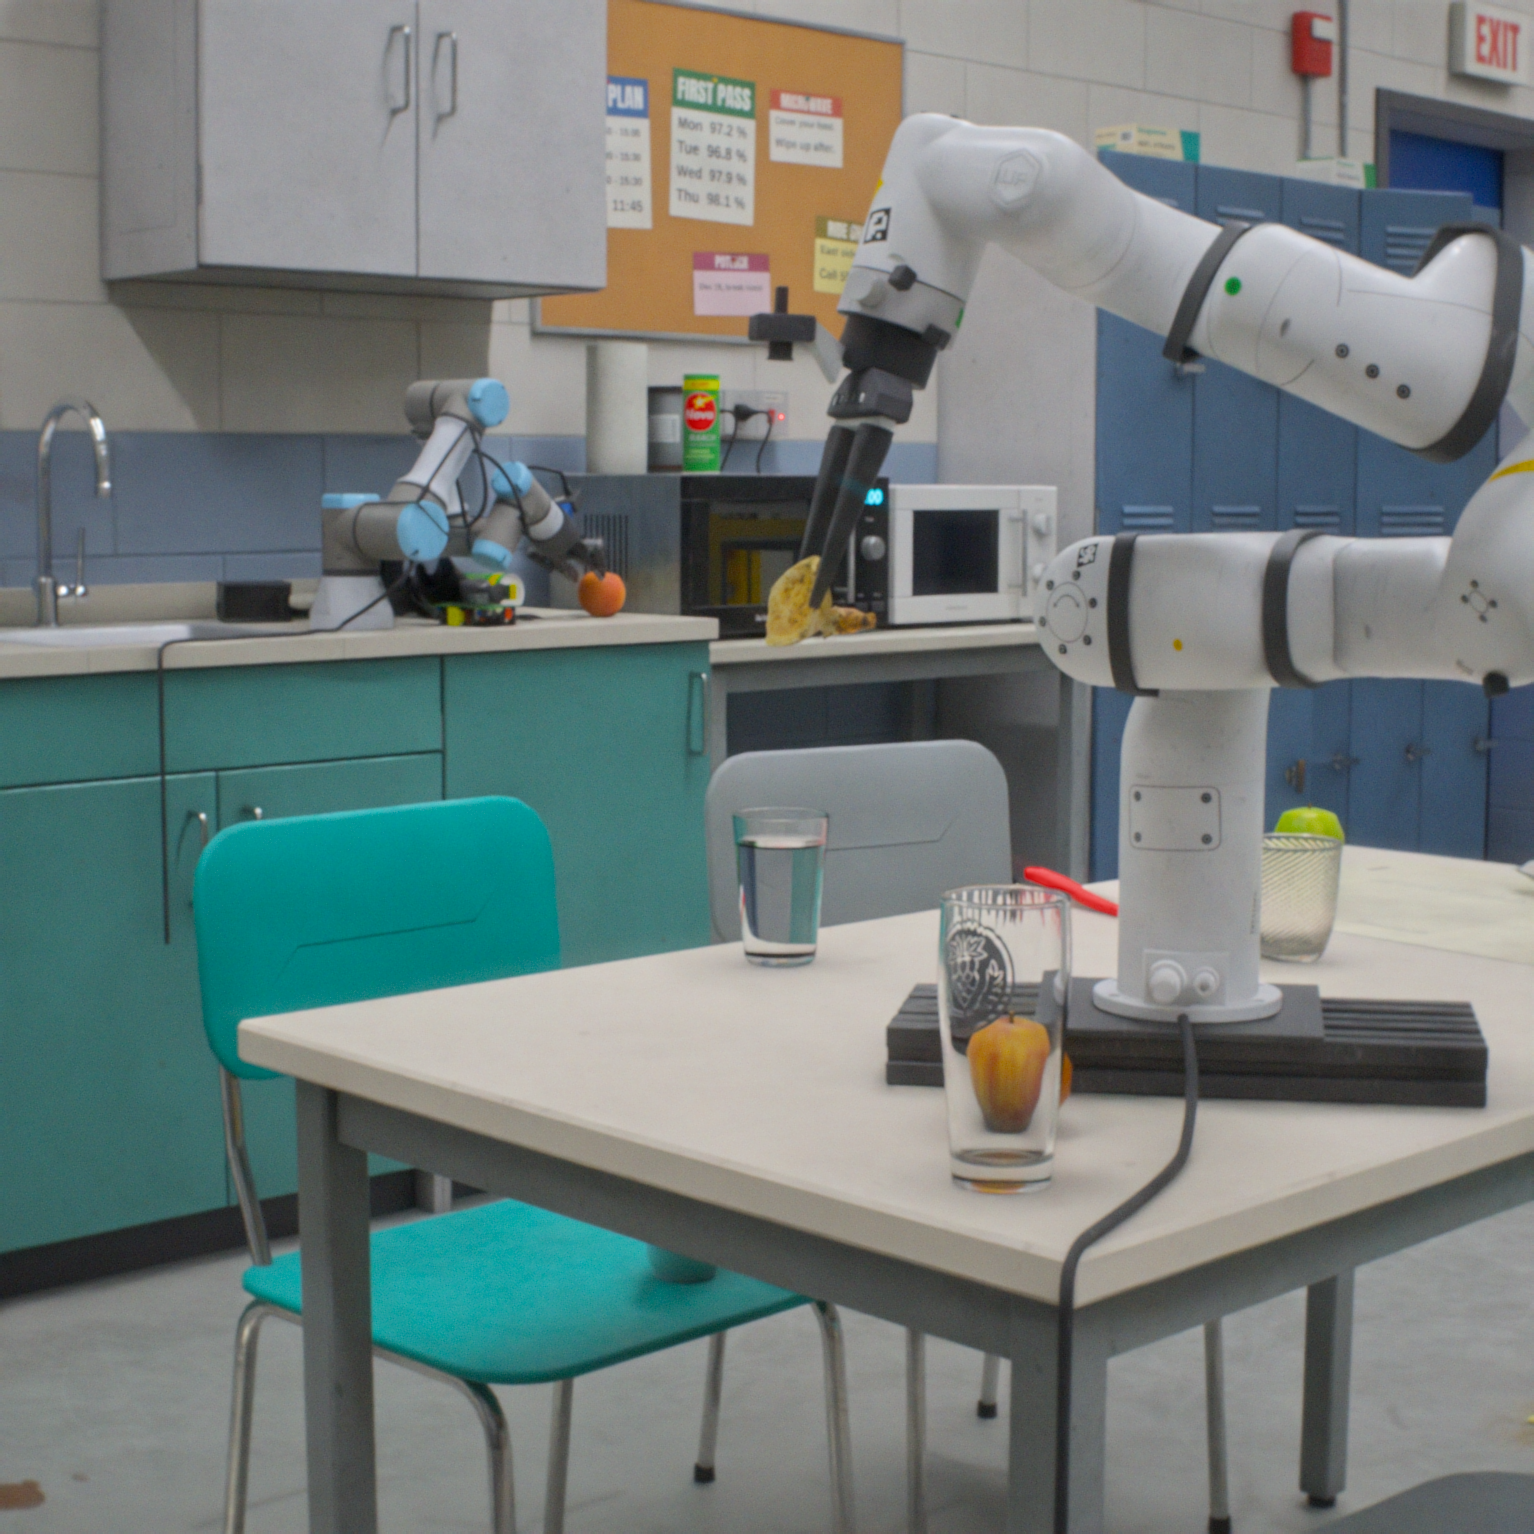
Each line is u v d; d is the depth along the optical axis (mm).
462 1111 1704
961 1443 3065
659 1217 1627
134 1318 3499
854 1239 1444
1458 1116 1621
